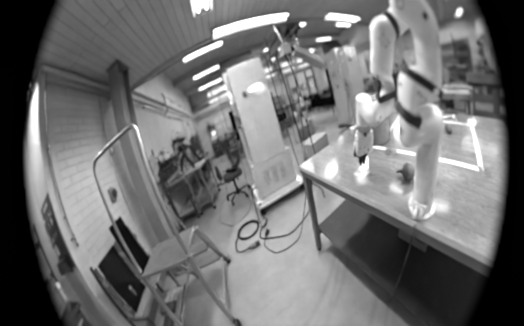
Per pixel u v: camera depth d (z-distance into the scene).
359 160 0.651
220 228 2.323
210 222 2.609
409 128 0.259
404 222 0.344
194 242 2.181
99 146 0.957
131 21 0.776
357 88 3.379
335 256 1.140
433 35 0.118
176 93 5.779
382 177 0.569
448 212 0.195
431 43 0.133
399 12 0.169
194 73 5.695
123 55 1.044
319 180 0.912
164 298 1.137
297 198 2.235
